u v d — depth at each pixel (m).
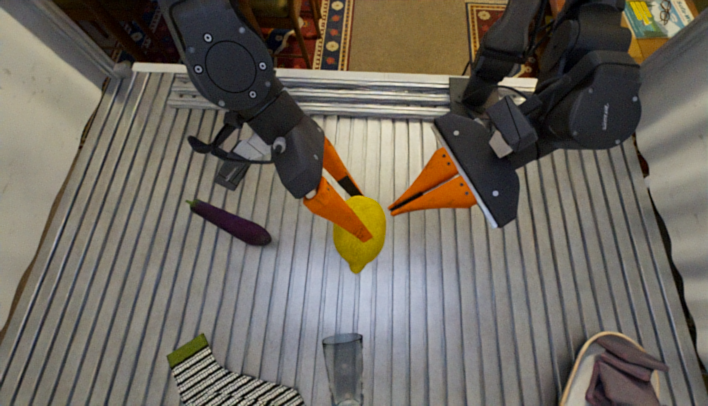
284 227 0.654
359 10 1.962
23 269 0.621
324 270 0.634
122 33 1.402
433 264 0.626
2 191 0.581
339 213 0.286
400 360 0.565
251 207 0.670
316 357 0.578
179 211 0.667
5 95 0.577
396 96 0.750
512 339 0.578
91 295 0.608
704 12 0.560
